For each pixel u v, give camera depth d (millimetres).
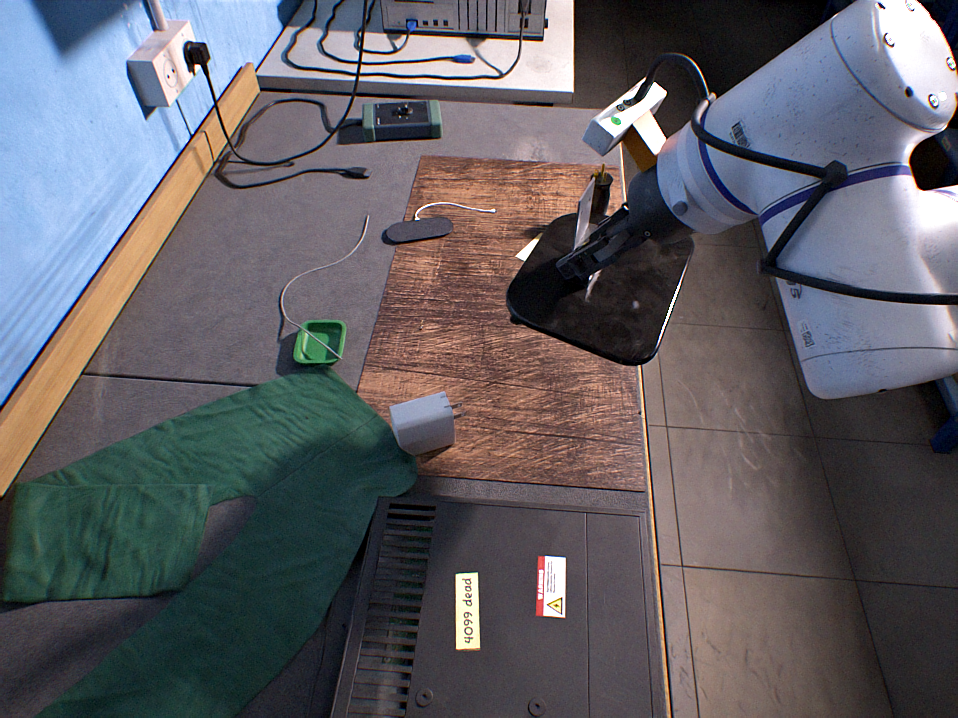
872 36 398
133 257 1019
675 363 1994
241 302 1005
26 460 825
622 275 728
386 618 682
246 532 758
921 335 416
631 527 699
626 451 839
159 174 1121
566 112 1390
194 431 848
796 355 2022
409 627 629
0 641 678
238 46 1379
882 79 397
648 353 644
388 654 613
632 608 643
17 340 831
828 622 1495
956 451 1802
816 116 432
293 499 787
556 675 603
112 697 644
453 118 1367
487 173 1237
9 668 661
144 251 1047
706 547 1609
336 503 782
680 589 1539
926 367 415
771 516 1666
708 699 1387
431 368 924
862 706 1382
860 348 427
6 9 779
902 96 399
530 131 1338
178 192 1136
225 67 1329
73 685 651
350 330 971
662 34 3497
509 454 833
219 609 701
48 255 875
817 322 447
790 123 446
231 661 667
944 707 1383
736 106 482
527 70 1467
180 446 833
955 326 426
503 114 1381
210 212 1149
